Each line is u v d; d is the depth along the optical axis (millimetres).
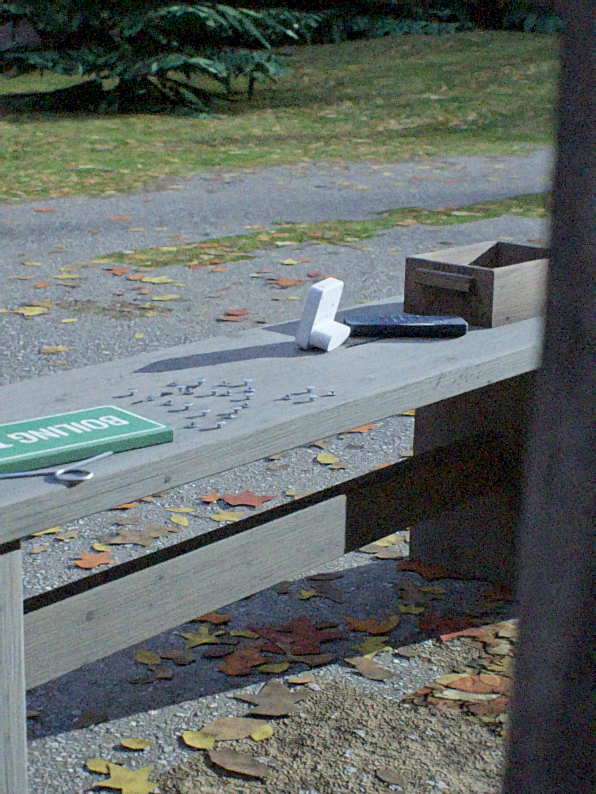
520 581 328
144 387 1812
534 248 2374
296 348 2029
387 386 1841
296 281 4959
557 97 302
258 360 1958
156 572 1798
